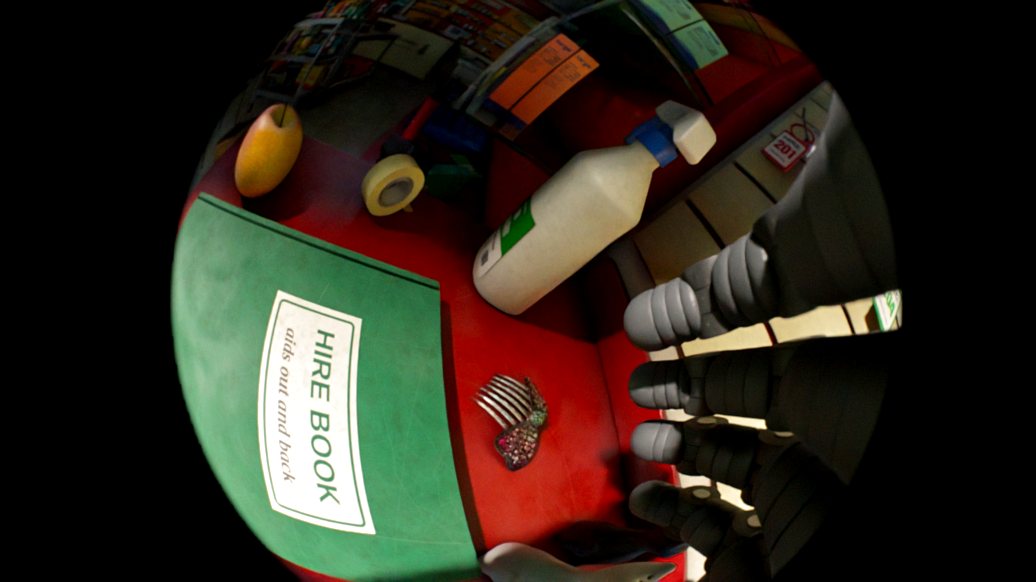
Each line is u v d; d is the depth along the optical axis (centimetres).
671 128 15.7
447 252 24.8
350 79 138.9
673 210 31.6
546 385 24.7
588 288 39.6
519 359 24.2
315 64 67.1
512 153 86.2
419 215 24.5
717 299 5.1
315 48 46.8
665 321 6.4
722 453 6.2
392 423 11.7
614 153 18.0
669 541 9.4
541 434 21.0
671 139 16.3
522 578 8.3
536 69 29.5
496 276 23.0
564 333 31.3
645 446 9.4
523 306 25.2
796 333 15.5
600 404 28.9
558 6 280.3
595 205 18.1
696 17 12.8
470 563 8.7
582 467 21.7
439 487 11.2
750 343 19.5
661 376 8.6
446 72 374.8
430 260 22.7
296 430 7.2
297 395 8.3
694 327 6.0
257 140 6.2
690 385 7.7
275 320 8.8
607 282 37.3
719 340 22.4
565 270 22.2
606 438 26.3
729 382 6.0
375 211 19.6
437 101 51.9
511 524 14.0
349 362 11.6
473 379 19.6
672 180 32.2
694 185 32.2
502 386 20.0
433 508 10.1
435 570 7.2
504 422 19.3
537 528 14.9
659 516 7.2
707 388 6.8
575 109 65.0
